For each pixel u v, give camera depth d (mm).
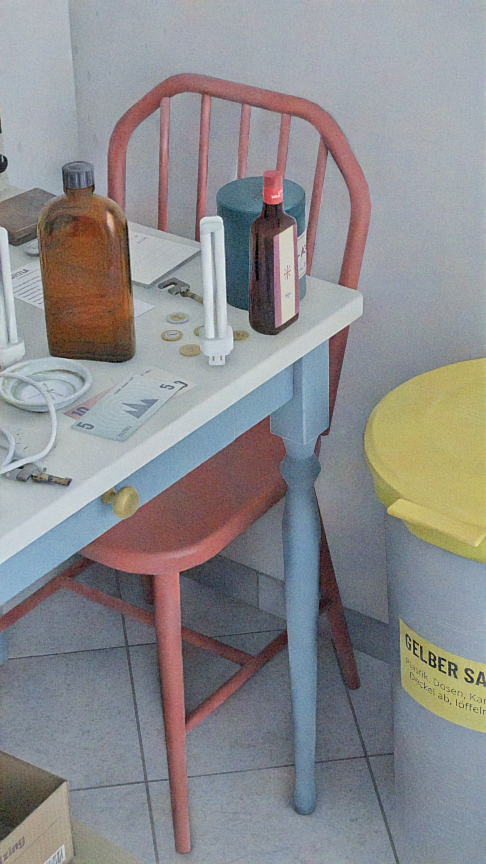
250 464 2352
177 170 2564
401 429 2088
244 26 2383
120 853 2349
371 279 2436
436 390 2158
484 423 2079
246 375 1940
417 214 2344
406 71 2260
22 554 1792
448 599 2043
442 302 2381
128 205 2651
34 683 2708
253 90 2351
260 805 2476
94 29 2544
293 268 1990
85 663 2744
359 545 2665
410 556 2065
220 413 1999
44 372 1926
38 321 2050
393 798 2480
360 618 2717
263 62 2389
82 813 2472
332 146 2291
